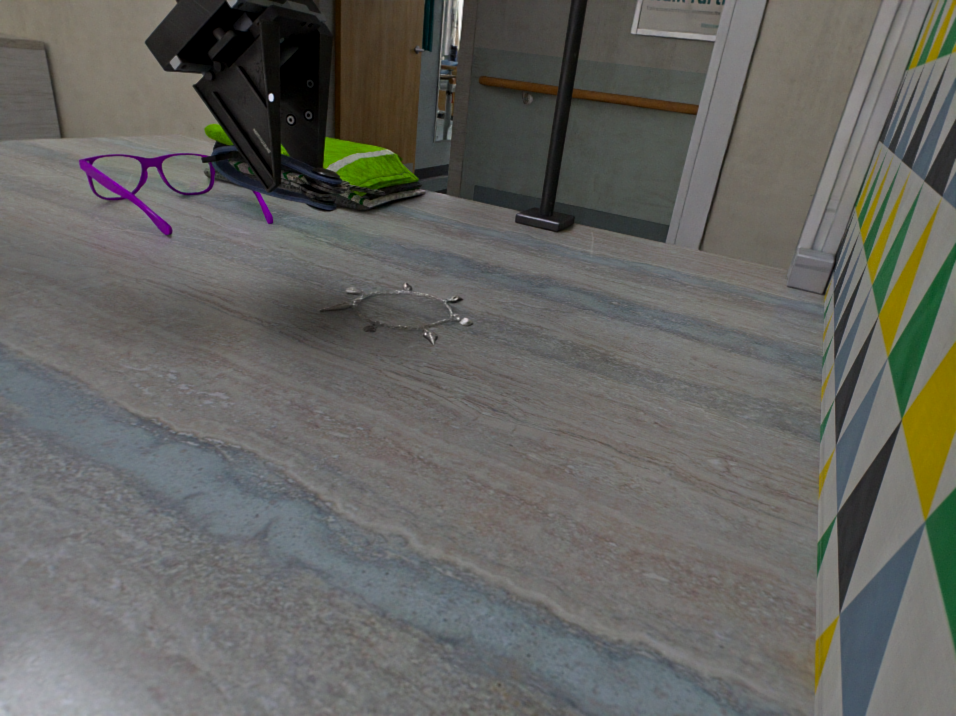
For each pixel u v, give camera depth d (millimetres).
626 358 457
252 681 199
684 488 318
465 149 3515
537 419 364
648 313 550
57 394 332
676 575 262
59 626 209
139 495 269
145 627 212
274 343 414
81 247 536
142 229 600
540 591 245
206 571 236
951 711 122
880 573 188
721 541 285
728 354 486
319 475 294
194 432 314
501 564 256
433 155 5475
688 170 1497
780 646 235
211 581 232
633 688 212
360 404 356
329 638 216
